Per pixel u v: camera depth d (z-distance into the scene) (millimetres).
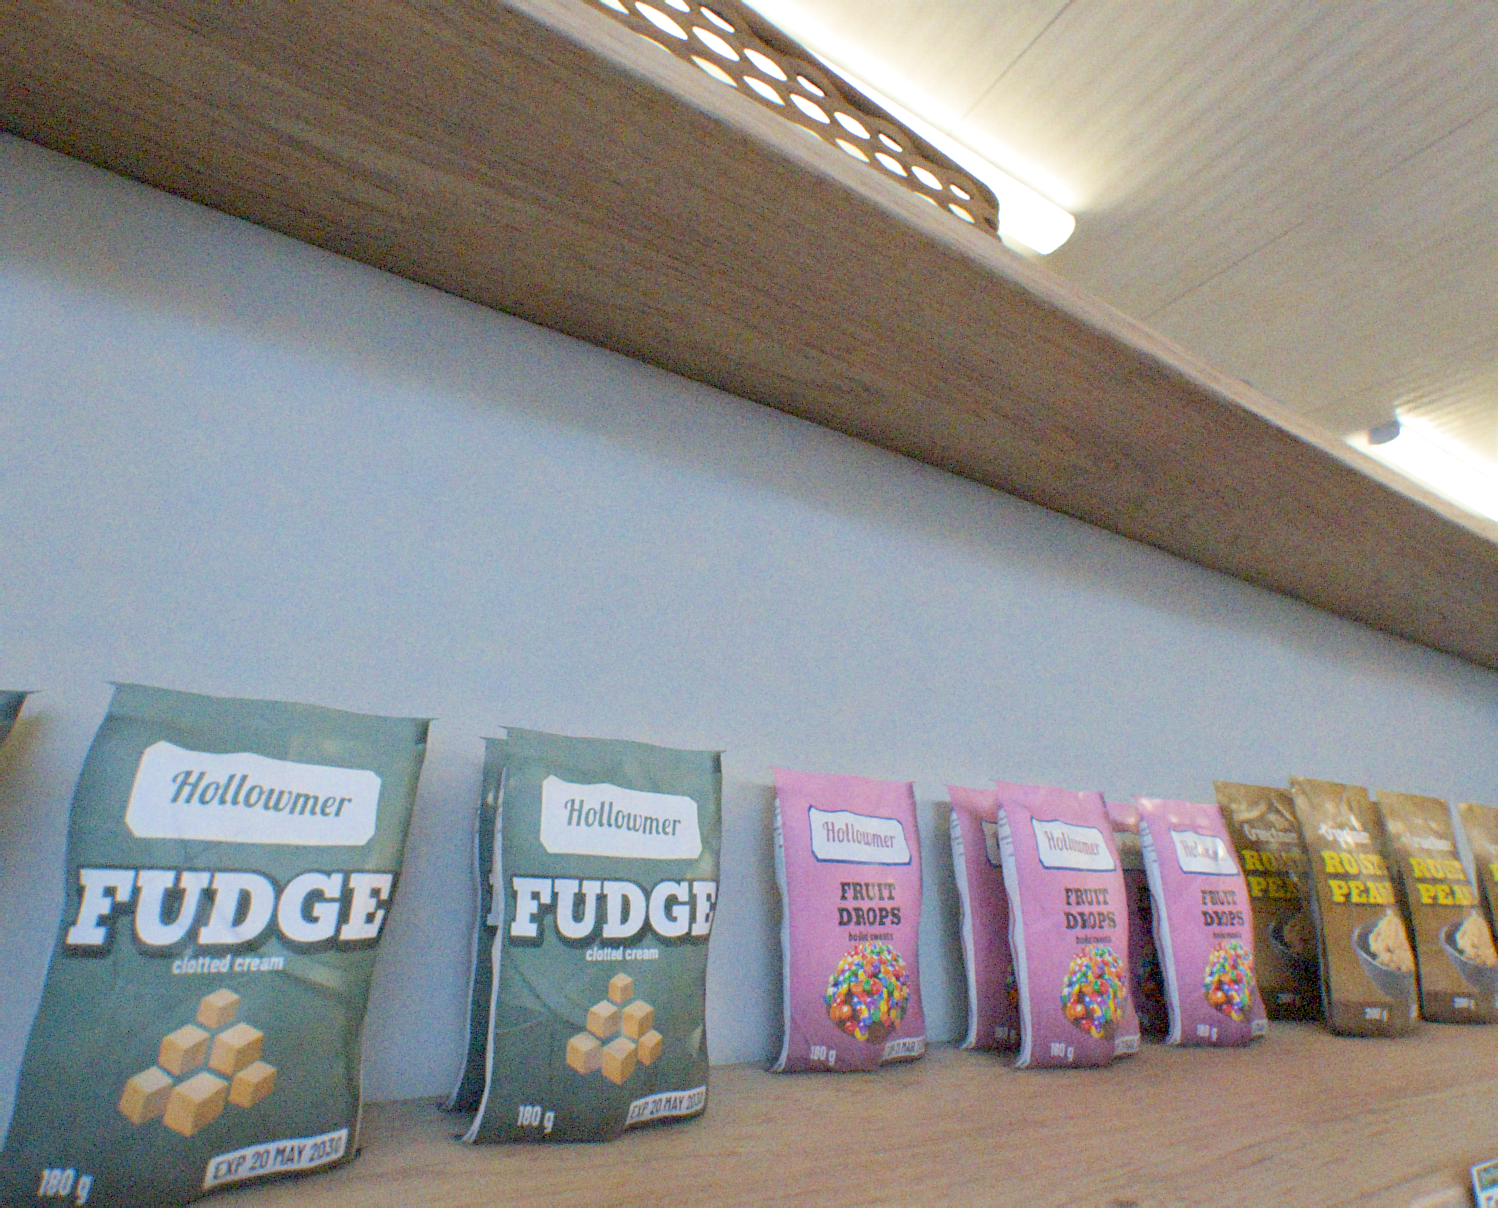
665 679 470
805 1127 332
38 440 343
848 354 507
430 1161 282
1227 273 2584
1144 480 654
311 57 326
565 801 340
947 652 597
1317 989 635
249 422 388
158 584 352
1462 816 765
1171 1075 439
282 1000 264
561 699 435
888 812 494
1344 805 656
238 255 406
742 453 544
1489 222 2357
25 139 372
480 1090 337
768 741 496
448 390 446
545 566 449
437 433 436
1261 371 3082
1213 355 2998
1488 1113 398
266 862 276
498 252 430
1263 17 1815
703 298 461
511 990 312
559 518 461
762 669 507
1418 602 916
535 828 328
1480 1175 290
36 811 313
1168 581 783
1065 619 682
